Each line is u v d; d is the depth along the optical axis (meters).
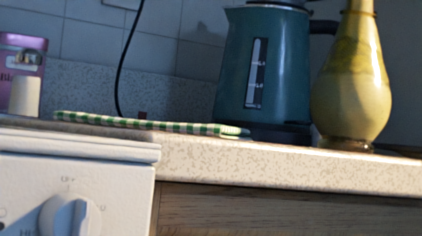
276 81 1.240
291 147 0.755
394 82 1.342
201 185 0.742
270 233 0.792
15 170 0.570
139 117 1.195
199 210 0.742
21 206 0.573
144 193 0.630
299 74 1.260
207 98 1.453
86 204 0.566
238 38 1.271
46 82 1.277
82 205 0.564
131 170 0.623
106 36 1.348
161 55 1.409
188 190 0.734
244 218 0.772
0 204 0.565
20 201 0.573
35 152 0.576
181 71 1.434
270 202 0.789
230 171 0.710
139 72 1.373
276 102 1.236
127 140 0.671
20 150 0.569
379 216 0.876
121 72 1.352
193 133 0.802
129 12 1.371
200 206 0.742
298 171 0.755
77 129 0.769
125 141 0.617
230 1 1.489
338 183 0.784
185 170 0.683
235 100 1.249
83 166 0.600
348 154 0.794
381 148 1.036
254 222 0.779
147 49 1.393
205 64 1.463
